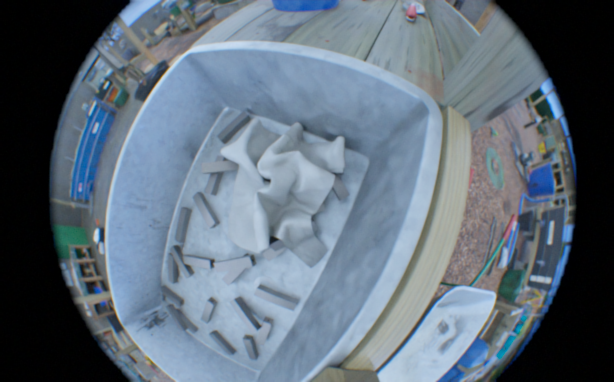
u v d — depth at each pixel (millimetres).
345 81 198
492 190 977
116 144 1181
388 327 118
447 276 896
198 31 1477
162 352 149
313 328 207
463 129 147
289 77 230
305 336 213
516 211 918
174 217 375
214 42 194
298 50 175
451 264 909
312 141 395
